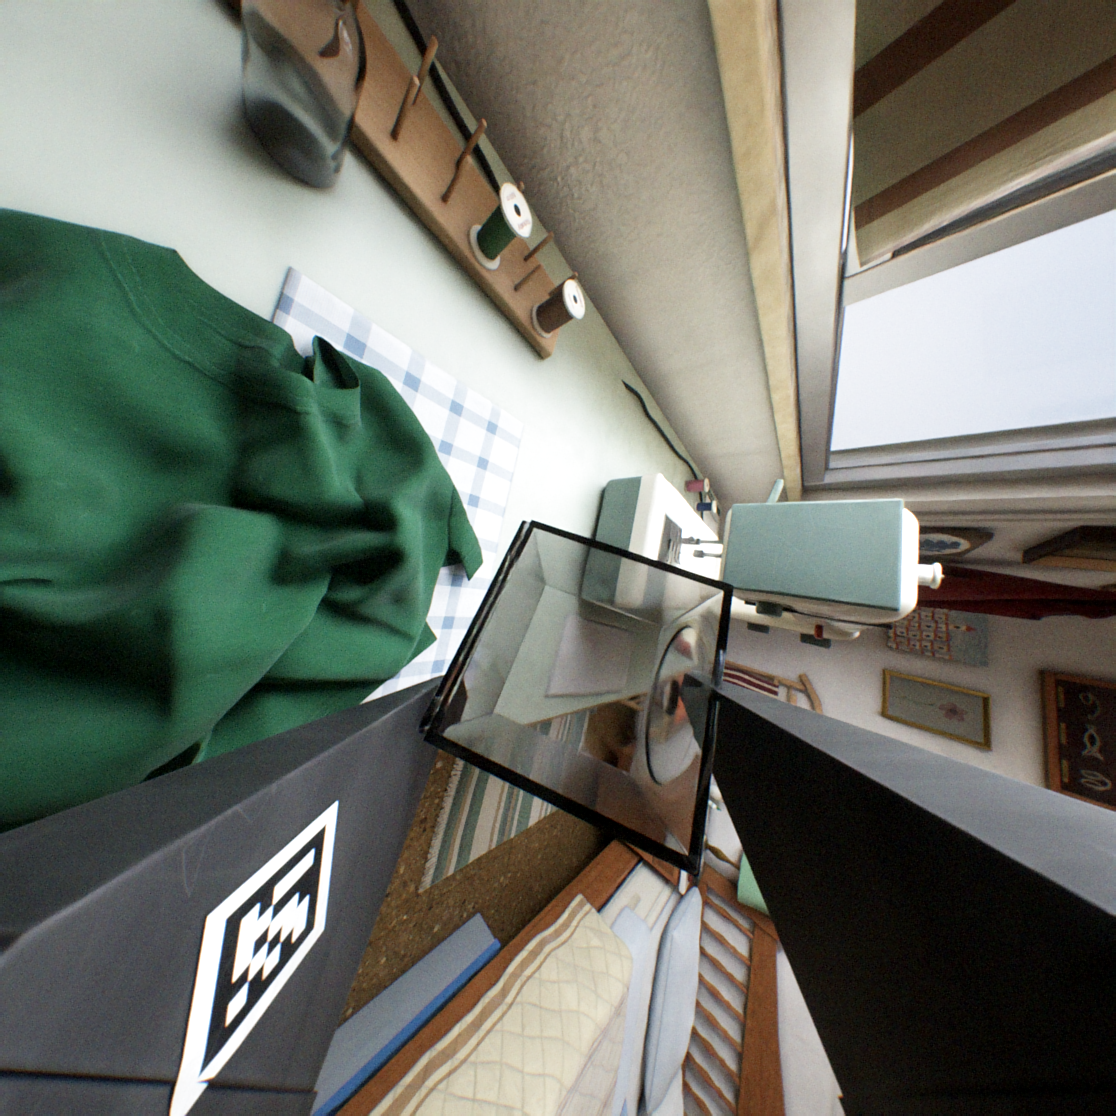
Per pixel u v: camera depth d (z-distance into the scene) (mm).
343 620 179
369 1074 790
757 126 207
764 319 333
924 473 650
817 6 197
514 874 1363
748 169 227
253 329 150
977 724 1201
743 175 231
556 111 239
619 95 225
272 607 149
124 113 123
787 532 255
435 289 222
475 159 240
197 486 140
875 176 133
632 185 271
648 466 508
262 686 157
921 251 304
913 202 136
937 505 678
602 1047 982
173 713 115
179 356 135
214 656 124
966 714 1225
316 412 157
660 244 310
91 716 107
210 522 131
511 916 1364
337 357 171
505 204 198
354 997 885
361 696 197
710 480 799
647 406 492
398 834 72
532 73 223
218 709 127
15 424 100
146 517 130
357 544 164
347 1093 756
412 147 193
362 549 165
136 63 124
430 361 222
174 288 129
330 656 170
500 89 234
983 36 106
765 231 260
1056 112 108
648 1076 1221
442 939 1099
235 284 148
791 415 466
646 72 213
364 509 176
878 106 123
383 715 68
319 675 165
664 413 571
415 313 212
